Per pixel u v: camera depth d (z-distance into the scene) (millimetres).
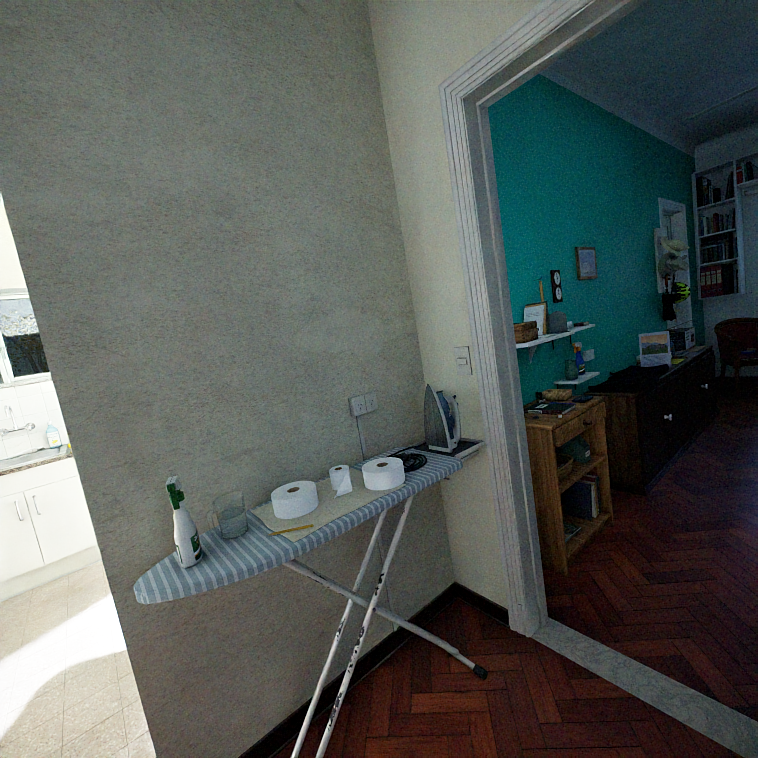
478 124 1412
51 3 975
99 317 1036
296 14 1397
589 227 2887
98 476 1034
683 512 2320
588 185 2878
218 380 1226
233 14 1257
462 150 1392
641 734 1206
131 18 1082
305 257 1418
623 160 3298
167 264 1137
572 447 2220
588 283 2875
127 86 1076
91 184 1025
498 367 1487
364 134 1587
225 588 1239
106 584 2594
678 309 4514
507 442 1524
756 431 3295
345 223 1528
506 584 1649
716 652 1427
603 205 3043
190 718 1174
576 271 2755
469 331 1543
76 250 1006
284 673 1364
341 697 1191
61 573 2796
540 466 1928
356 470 1434
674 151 4188
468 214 1426
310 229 1431
